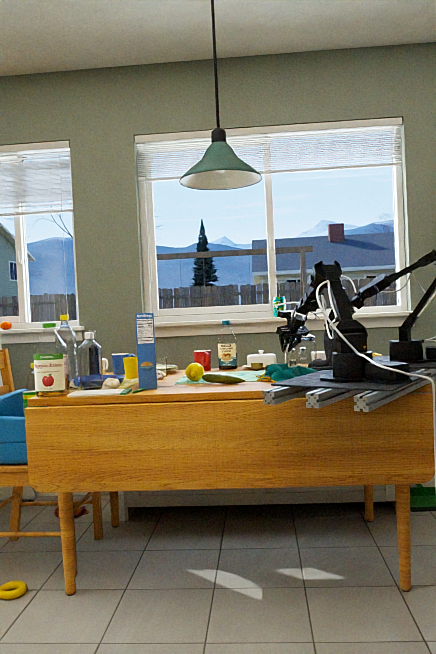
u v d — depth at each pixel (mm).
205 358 2562
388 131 2998
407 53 2954
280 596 1939
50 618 1863
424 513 2641
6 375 2511
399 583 1989
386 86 2968
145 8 2495
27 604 1964
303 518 2655
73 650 1675
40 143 3112
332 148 3028
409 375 1565
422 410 1807
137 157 3147
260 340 3064
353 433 1825
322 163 3024
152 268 3170
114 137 3080
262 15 2602
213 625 1777
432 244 2981
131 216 3089
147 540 2480
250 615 1826
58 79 3090
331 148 3030
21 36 2686
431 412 1805
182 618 1828
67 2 2415
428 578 2014
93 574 2172
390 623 1739
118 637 1735
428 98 2955
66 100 3091
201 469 1865
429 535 2388
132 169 3079
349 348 1704
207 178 2372
